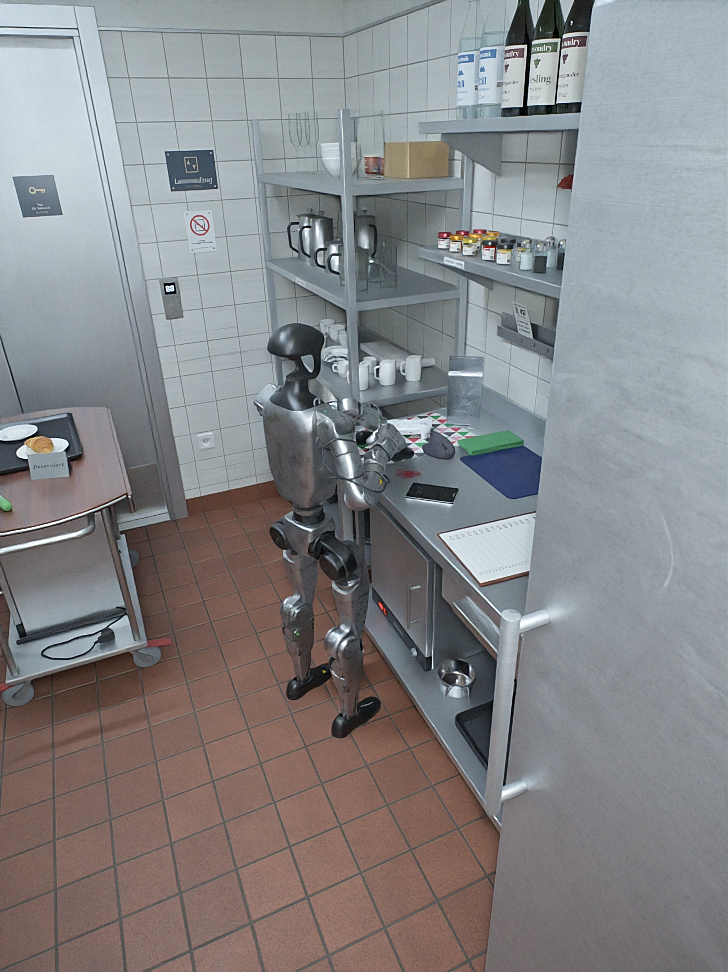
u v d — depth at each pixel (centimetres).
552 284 149.0
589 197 55.7
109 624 238.9
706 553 52.5
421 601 199.0
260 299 307.1
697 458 51.2
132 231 272.0
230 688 232.4
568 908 86.1
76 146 258.8
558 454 67.2
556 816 83.7
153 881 172.5
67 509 195.9
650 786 65.2
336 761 204.1
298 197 294.4
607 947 79.2
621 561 61.9
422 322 264.3
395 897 167.3
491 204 205.4
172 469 324.2
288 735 213.5
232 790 196.0
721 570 51.5
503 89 162.3
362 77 266.1
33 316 278.1
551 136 174.8
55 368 290.4
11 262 266.5
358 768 201.8
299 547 186.4
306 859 176.7
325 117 284.7
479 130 161.3
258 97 270.8
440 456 196.0
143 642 232.6
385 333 299.4
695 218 46.8
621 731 67.6
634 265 52.8
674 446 53.1
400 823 185.2
